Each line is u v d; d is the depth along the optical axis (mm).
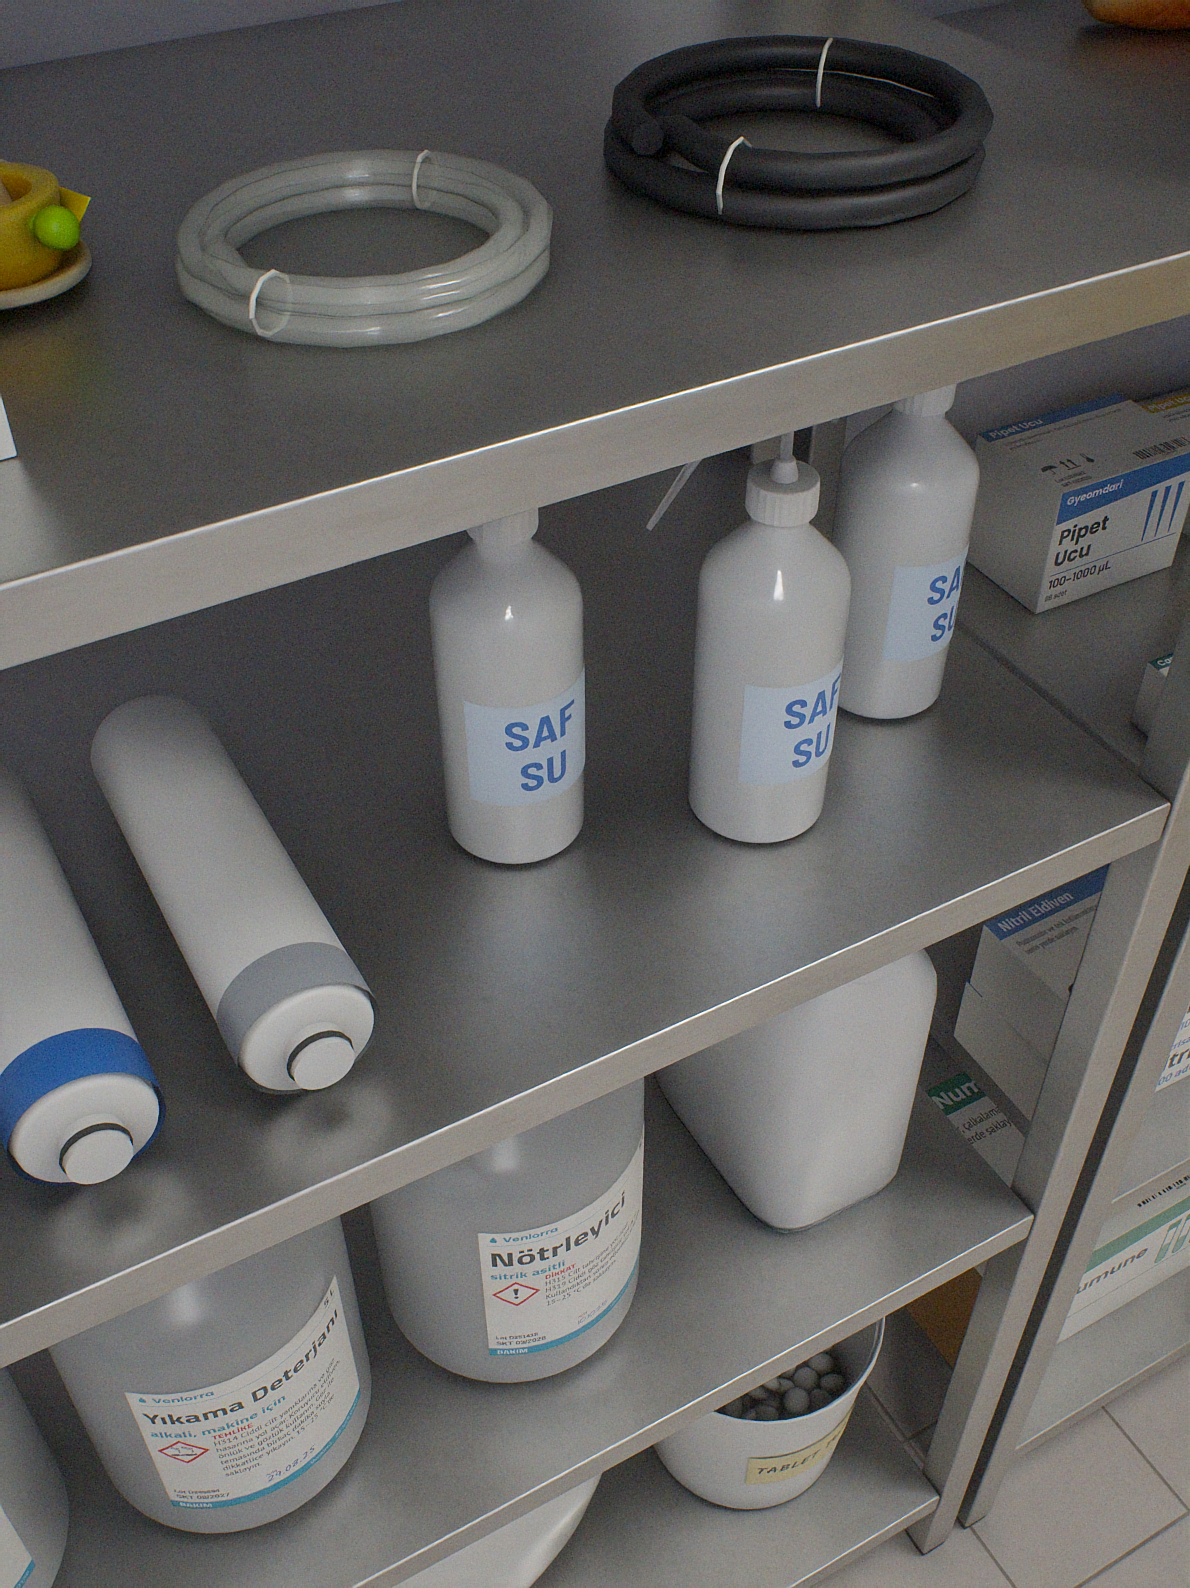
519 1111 723
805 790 815
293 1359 867
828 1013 970
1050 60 948
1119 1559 1531
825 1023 971
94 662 955
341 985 690
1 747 897
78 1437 1010
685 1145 1174
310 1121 706
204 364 536
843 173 599
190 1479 900
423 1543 960
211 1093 718
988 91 733
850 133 693
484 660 733
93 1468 995
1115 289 592
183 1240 662
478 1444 1006
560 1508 1273
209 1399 843
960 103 651
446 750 792
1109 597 1138
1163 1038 1044
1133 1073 1059
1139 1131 1241
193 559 465
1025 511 1094
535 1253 923
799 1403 1413
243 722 912
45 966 689
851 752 891
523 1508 992
